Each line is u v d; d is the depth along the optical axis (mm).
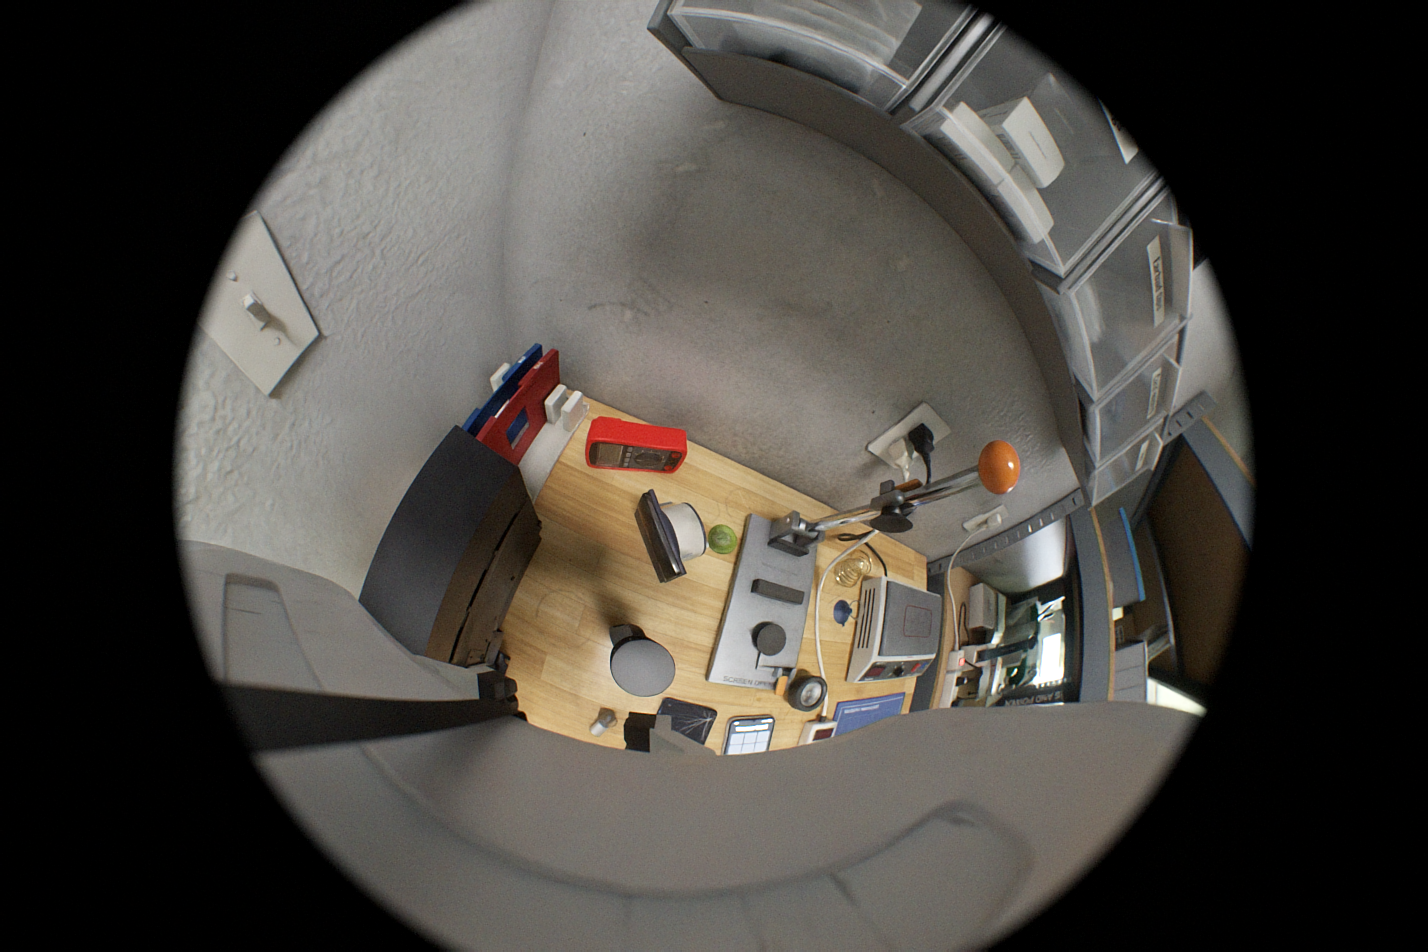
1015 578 577
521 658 231
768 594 354
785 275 208
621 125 67
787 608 371
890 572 502
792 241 174
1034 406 168
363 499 112
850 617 421
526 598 269
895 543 544
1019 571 524
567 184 125
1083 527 143
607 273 236
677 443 359
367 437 107
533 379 273
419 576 87
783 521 386
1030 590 652
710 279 230
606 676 265
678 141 92
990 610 502
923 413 276
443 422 256
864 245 152
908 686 394
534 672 230
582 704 234
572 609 288
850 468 412
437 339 174
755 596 363
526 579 279
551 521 323
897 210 105
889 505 229
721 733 271
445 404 247
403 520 92
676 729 250
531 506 201
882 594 395
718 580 374
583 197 145
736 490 446
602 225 180
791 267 199
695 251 205
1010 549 440
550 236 185
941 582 539
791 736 291
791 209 145
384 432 136
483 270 181
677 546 306
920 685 420
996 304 119
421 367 167
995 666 424
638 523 360
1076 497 176
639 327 298
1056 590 494
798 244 175
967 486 151
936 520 451
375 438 121
